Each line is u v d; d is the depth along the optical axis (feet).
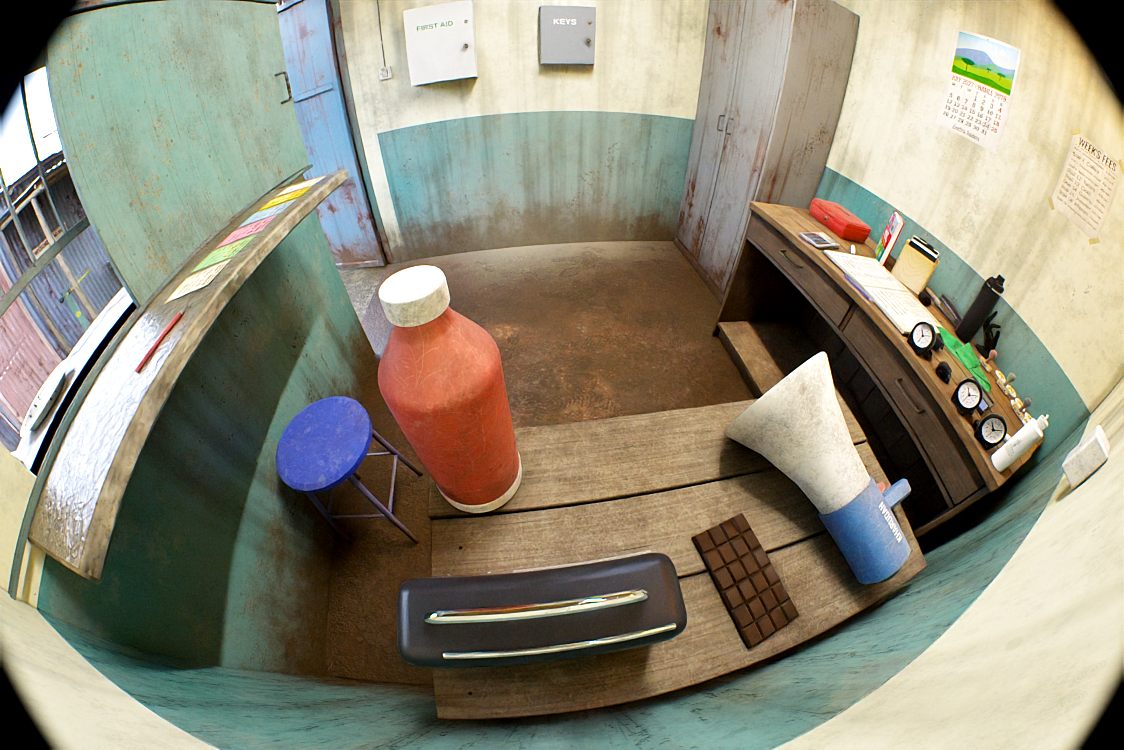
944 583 0.872
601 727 0.921
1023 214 1.376
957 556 1.143
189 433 1.707
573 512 1.565
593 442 1.812
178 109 1.052
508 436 1.327
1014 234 1.584
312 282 3.665
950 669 0.296
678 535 1.484
